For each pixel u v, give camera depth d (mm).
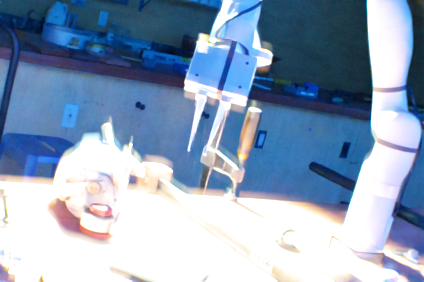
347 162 4718
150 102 3748
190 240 1399
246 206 1738
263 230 1584
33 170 2837
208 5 6200
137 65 3697
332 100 4517
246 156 1728
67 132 3538
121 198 1376
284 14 7025
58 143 3113
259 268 1345
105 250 1234
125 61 3569
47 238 1216
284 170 4424
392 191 1548
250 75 1309
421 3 7473
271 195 4430
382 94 1570
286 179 4457
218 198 1743
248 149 1723
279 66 7194
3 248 1023
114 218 1293
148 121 3777
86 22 5918
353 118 4620
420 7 7480
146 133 3793
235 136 4129
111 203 1345
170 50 6417
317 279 1365
